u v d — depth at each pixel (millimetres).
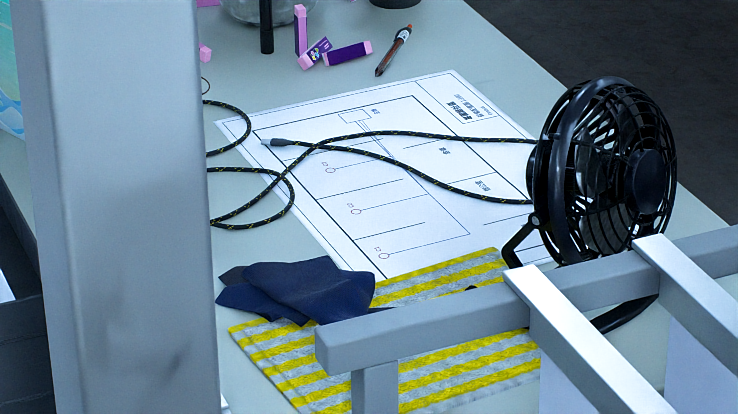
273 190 1935
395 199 1916
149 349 644
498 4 4190
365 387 1235
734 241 1313
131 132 602
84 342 632
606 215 1688
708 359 1260
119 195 611
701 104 3752
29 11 587
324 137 2035
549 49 3983
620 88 1670
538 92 2125
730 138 3625
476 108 2091
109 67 588
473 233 1855
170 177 616
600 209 1629
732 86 3820
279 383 1632
